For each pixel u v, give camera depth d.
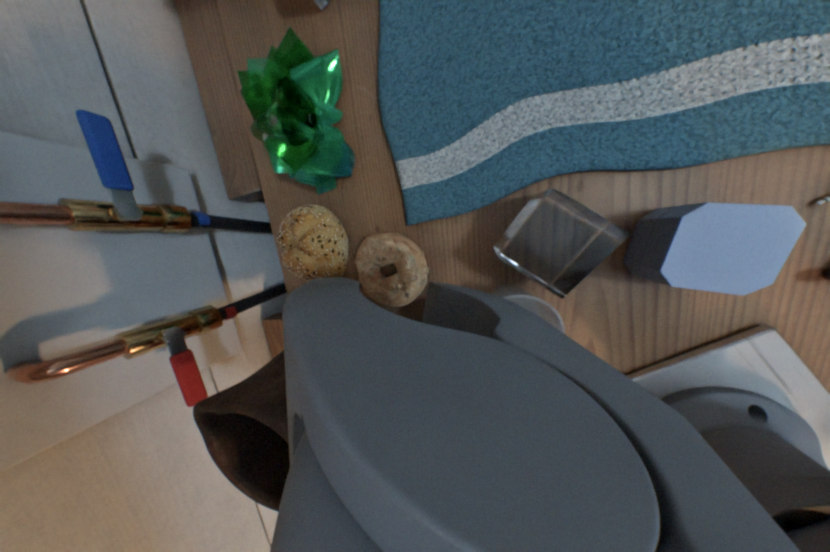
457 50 0.203
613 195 0.194
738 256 0.145
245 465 0.187
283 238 0.265
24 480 0.185
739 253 0.144
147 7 0.272
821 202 0.155
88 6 0.230
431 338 0.053
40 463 0.192
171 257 0.266
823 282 0.167
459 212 0.232
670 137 0.170
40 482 0.192
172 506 0.269
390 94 0.228
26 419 0.178
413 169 0.237
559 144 0.193
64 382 0.195
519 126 0.200
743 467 0.159
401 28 0.211
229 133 0.314
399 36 0.213
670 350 0.207
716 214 0.144
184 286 0.276
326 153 0.246
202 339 0.290
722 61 0.155
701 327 0.196
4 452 0.169
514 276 0.236
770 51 0.148
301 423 0.056
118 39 0.249
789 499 0.137
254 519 0.359
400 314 0.292
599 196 0.197
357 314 0.059
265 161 0.305
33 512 0.188
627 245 0.199
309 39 0.248
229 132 0.314
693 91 0.163
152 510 0.253
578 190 0.201
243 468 0.185
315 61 0.217
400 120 0.230
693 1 0.153
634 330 0.212
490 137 0.210
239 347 0.333
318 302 0.064
